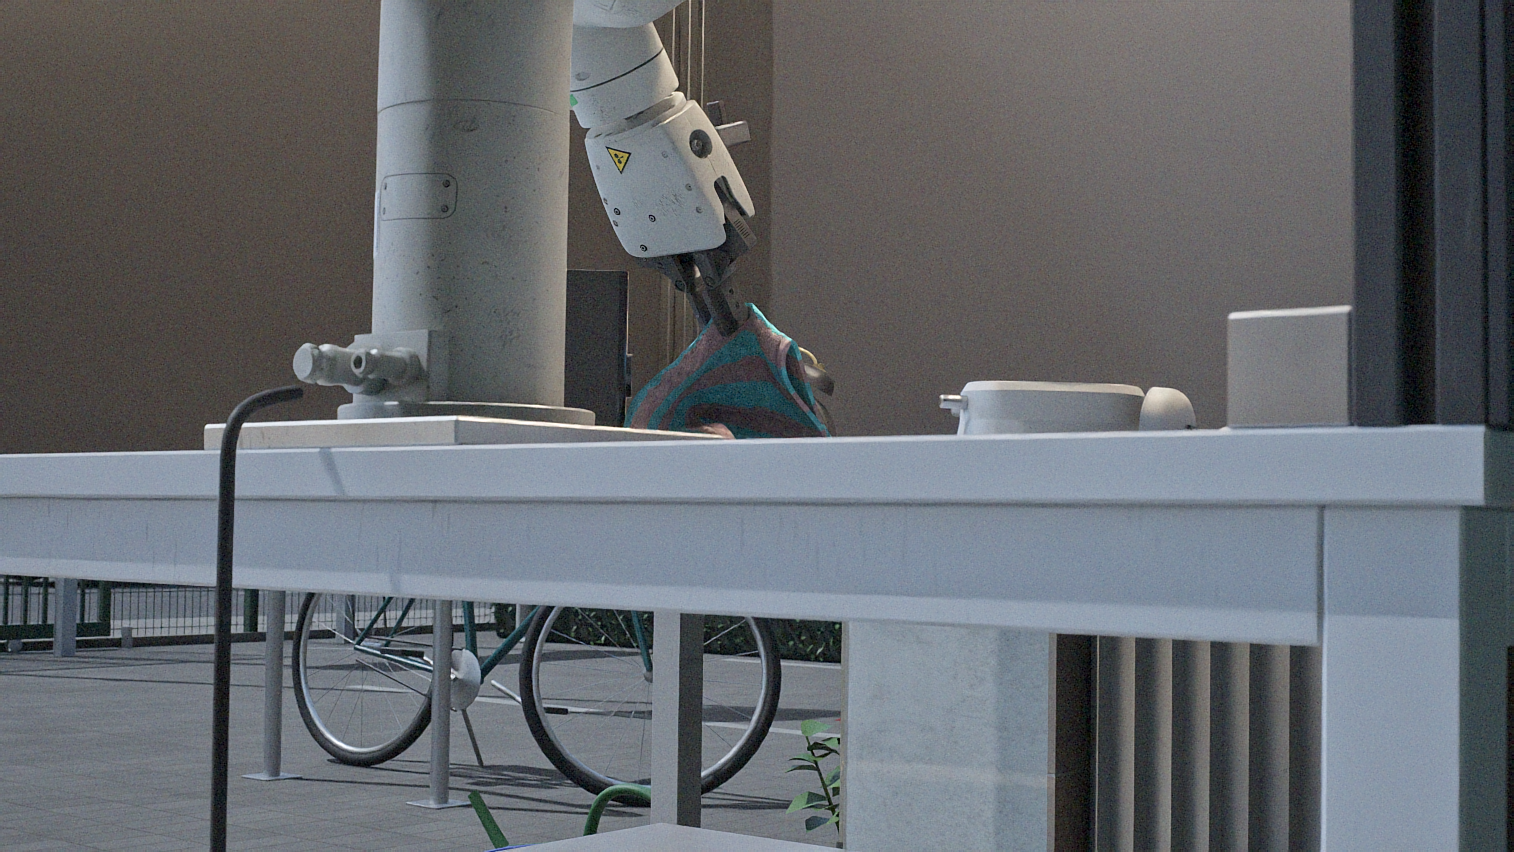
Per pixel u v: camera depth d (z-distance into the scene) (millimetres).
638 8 1195
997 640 2126
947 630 2169
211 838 801
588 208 2115
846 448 658
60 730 6231
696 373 1376
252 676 8477
